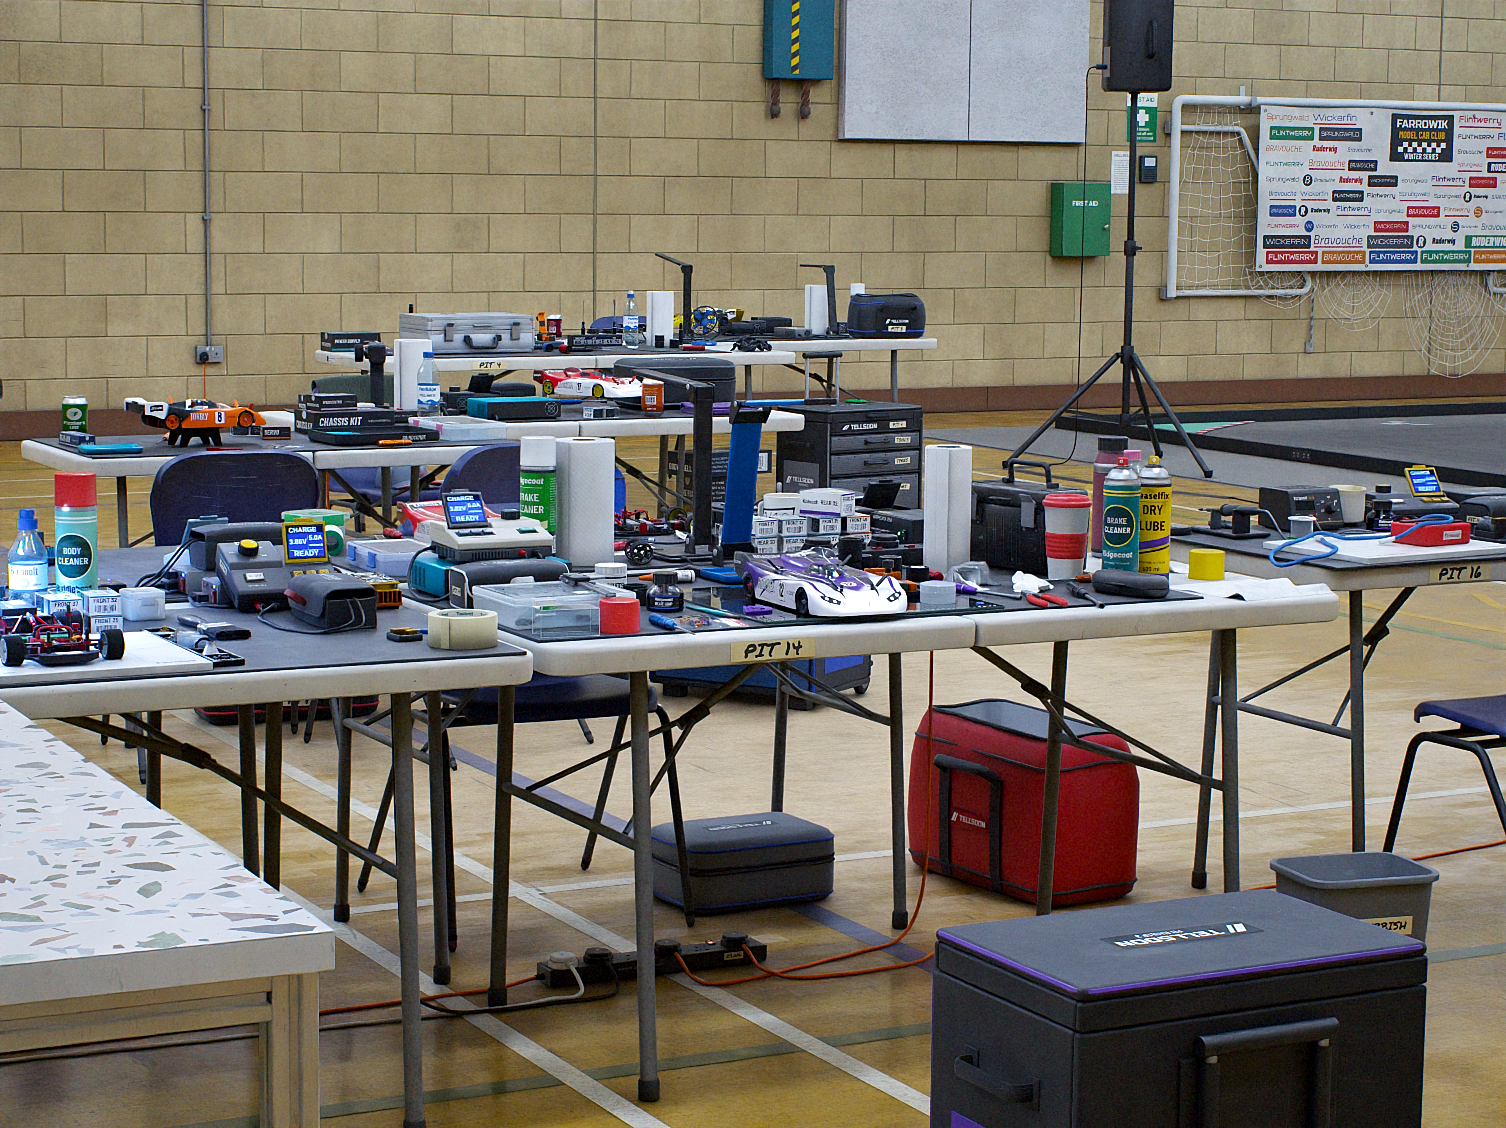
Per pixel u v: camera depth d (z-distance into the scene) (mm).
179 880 2537
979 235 19195
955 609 5036
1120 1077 3678
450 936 5745
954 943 3890
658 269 18181
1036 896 6152
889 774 7519
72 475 4756
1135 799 6221
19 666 4313
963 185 19098
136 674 4321
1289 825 6973
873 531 5942
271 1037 2376
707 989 5506
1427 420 18951
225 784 7306
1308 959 3798
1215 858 6624
